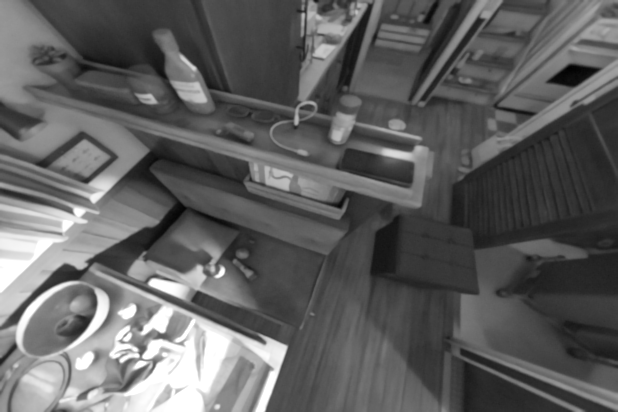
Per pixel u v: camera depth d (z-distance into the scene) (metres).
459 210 1.618
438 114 2.343
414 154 0.409
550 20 1.996
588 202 0.855
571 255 1.536
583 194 0.880
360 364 1.210
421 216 1.695
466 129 2.219
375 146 0.420
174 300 0.736
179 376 0.630
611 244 1.377
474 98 2.377
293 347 1.250
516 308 1.359
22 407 0.595
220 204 0.924
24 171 0.506
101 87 0.451
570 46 1.739
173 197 1.103
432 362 1.215
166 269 1.037
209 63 0.432
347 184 0.373
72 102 0.459
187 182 0.833
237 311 1.345
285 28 0.623
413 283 1.301
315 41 1.393
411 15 2.904
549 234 0.938
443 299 1.384
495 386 1.012
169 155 0.839
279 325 1.307
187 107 0.459
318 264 1.064
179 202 1.164
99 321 0.647
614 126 0.869
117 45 0.475
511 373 0.907
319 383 1.166
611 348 1.025
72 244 0.720
